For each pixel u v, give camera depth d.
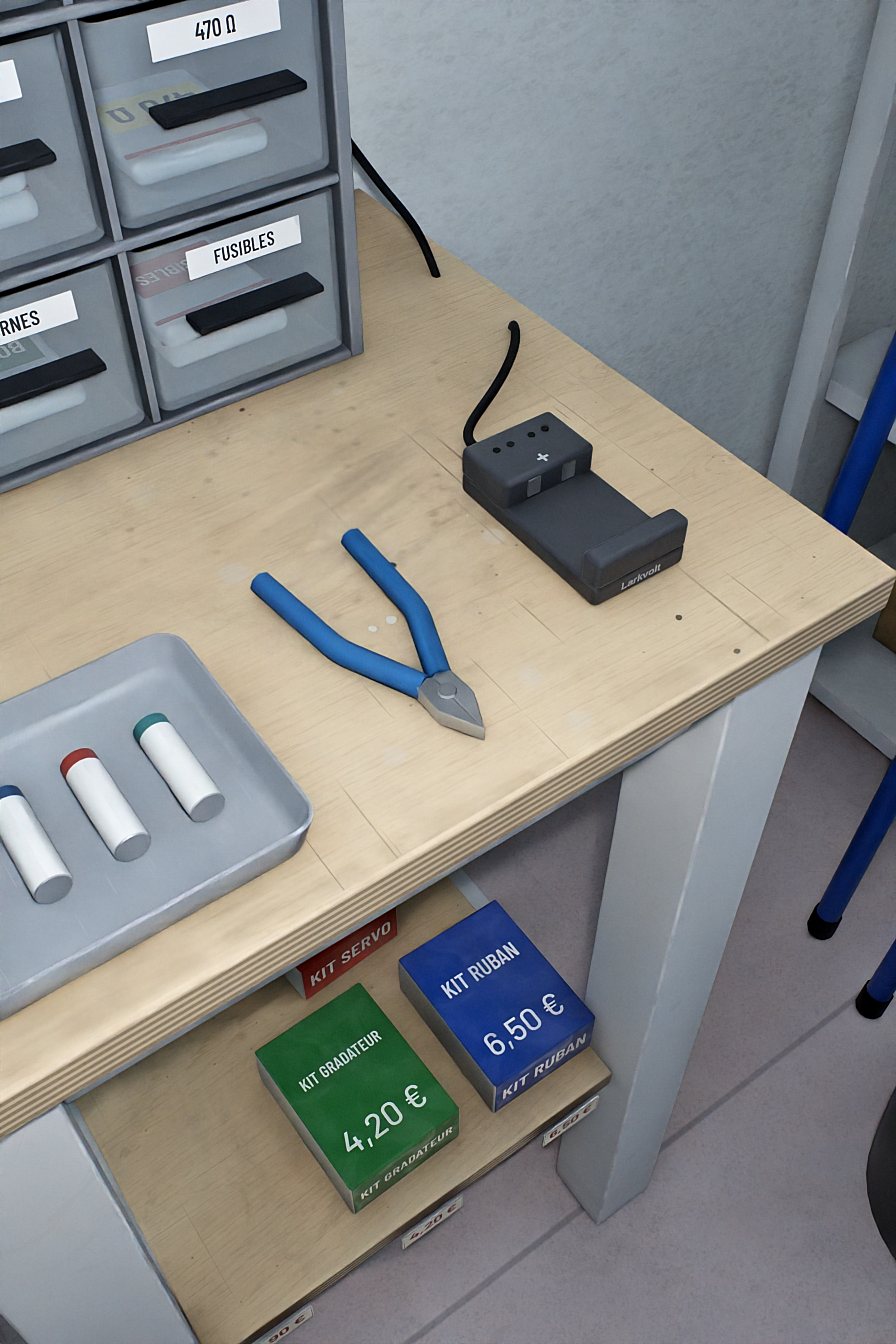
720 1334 1.033
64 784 0.469
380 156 0.796
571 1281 1.061
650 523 0.533
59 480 0.596
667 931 0.725
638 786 0.678
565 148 0.883
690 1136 1.145
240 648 0.520
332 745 0.485
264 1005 0.932
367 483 0.594
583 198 0.924
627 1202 1.102
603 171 0.919
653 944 0.748
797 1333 1.033
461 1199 0.842
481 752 0.482
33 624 0.531
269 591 0.529
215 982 0.421
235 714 0.471
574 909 1.309
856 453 0.992
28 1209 0.473
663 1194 1.110
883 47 0.980
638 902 0.740
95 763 0.458
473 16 0.773
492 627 0.528
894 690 1.409
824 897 1.251
